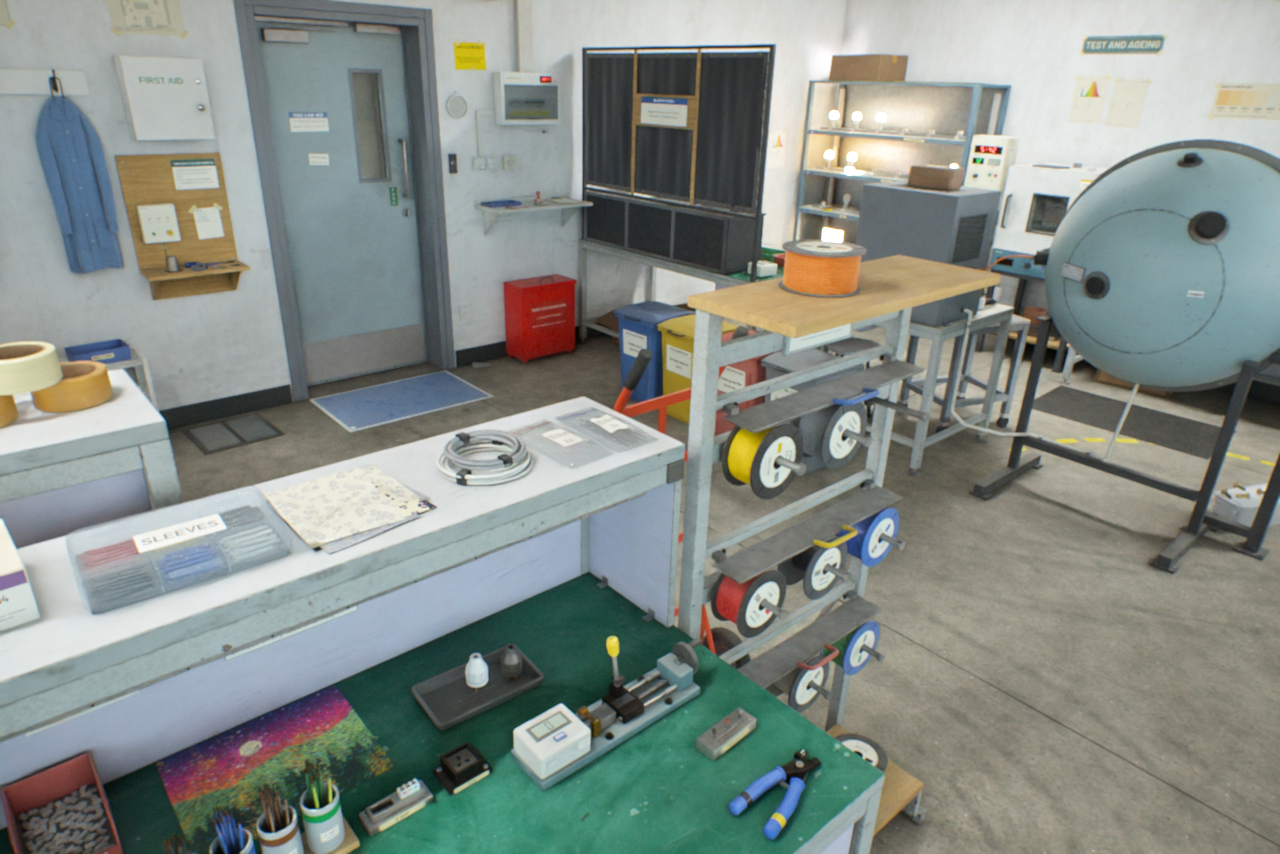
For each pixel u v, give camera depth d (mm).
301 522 1133
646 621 1624
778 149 6769
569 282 5473
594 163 5370
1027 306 6218
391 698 1403
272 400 4632
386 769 1258
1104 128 5533
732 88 4349
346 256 4853
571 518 1330
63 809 1148
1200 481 4079
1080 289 3339
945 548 3412
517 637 1566
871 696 2567
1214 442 4540
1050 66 5695
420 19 4507
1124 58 5346
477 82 4847
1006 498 3849
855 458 4220
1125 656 2785
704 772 1271
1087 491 3941
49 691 884
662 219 4991
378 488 1243
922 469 4119
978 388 5273
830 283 1413
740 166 4430
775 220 7034
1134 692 2618
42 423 1169
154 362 4179
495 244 5281
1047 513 3722
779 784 1253
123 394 1282
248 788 1217
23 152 3569
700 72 4489
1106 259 3218
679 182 4815
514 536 1260
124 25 3659
